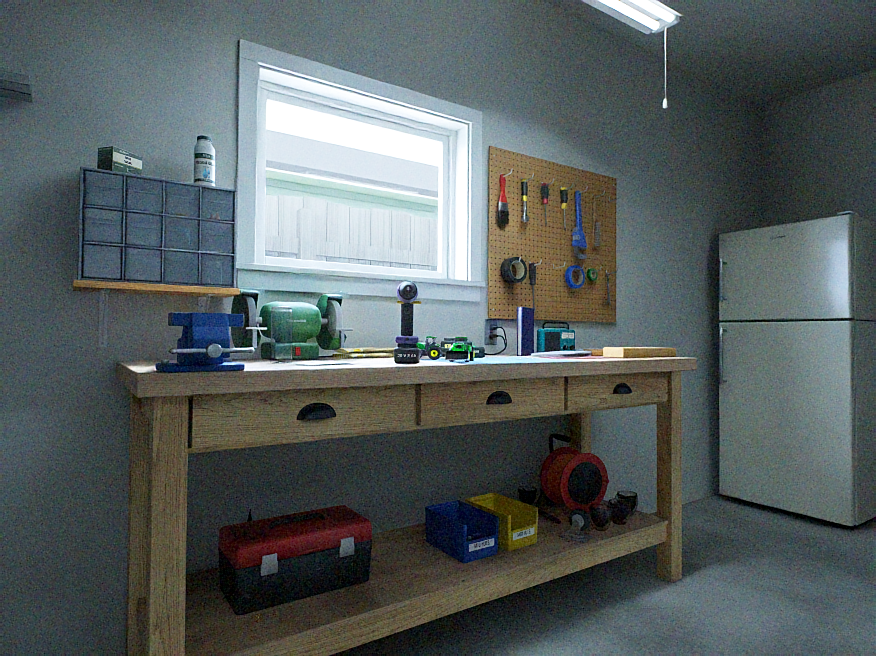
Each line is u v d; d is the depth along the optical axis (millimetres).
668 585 2165
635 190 3011
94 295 1594
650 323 3072
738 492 3199
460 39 2350
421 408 1549
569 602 2020
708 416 3390
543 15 2630
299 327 1740
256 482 1847
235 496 1808
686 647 1732
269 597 1467
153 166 1684
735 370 3226
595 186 2792
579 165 2760
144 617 1446
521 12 2550
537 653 1693
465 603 1642
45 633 1520
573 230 2670
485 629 1829
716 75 3372
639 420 3007
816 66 3251
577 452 2341
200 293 1623
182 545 1189
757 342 3125
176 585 1182
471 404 1648
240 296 1666
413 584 1615
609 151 2892
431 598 1575
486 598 1687
